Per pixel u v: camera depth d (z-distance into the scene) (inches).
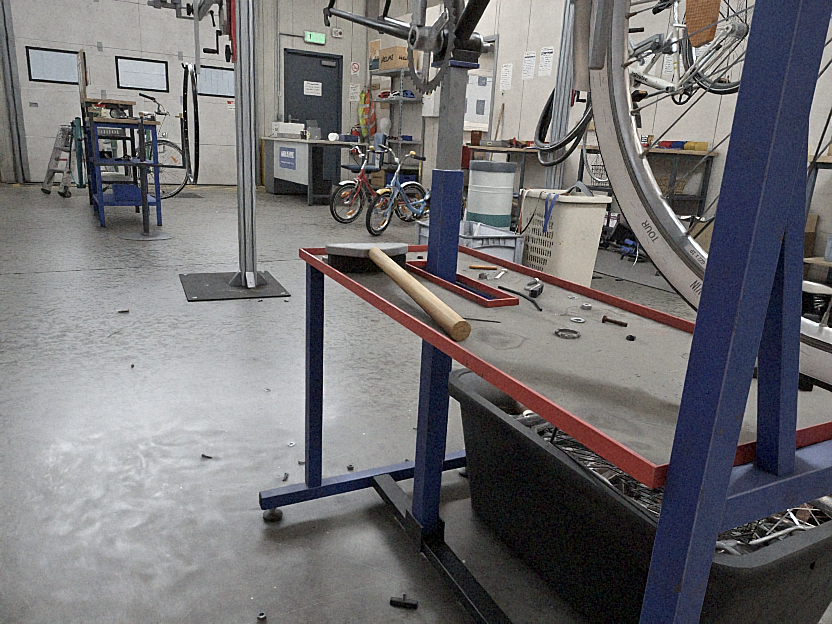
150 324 100.81
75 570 44.34
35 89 310.77
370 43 391.74
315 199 296.26
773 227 14.72
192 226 205.95
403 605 42.58
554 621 42.14
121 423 66.68
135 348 89.50
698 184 203.81
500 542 50.25
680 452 16.86
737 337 15.24
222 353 89.50
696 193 204.75
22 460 58.29
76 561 45.26
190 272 139.25
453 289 38.56
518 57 273.60
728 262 15.12
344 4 382.19
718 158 196.90
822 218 171.98
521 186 246.41
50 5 304.97
